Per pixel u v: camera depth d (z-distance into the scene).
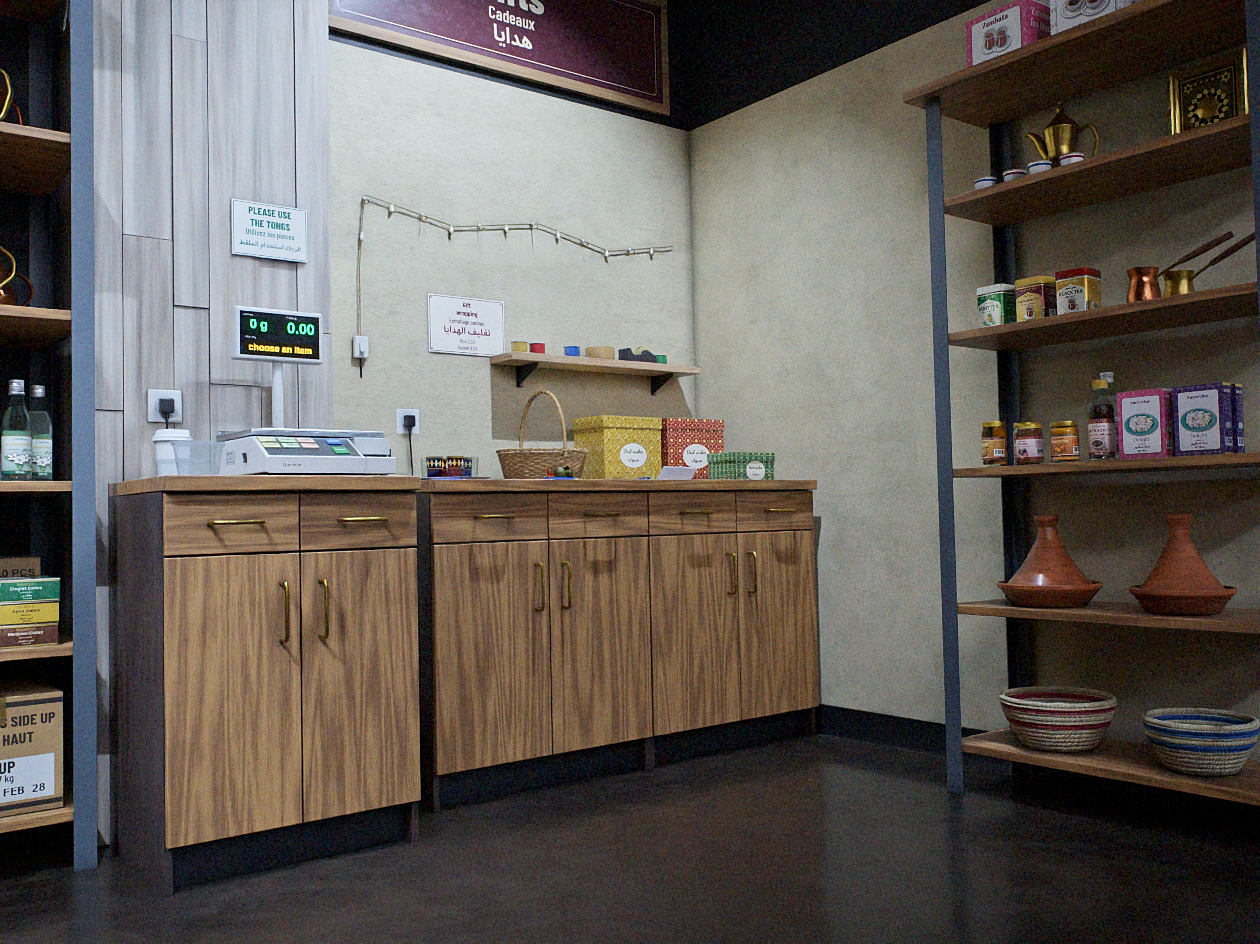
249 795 2.480
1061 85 3.080
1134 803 2.944
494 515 3.090
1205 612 2.668
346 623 2.637
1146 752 2.917
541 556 3.227
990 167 3.365
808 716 3.931
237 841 2.519
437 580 3.018
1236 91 2.747
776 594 3.807
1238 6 2.612
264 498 2.529
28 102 3.063
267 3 3.108
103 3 2.839
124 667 2.650
